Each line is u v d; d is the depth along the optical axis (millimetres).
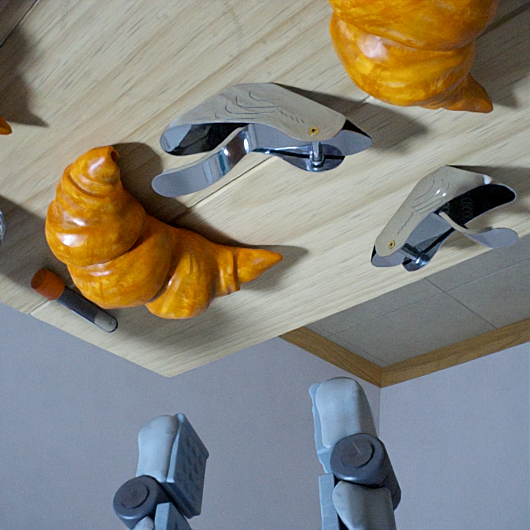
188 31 300
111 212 370
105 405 1760
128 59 317
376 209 391
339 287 463
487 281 2026
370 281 453
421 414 2338
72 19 299
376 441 156
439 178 353
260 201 396
